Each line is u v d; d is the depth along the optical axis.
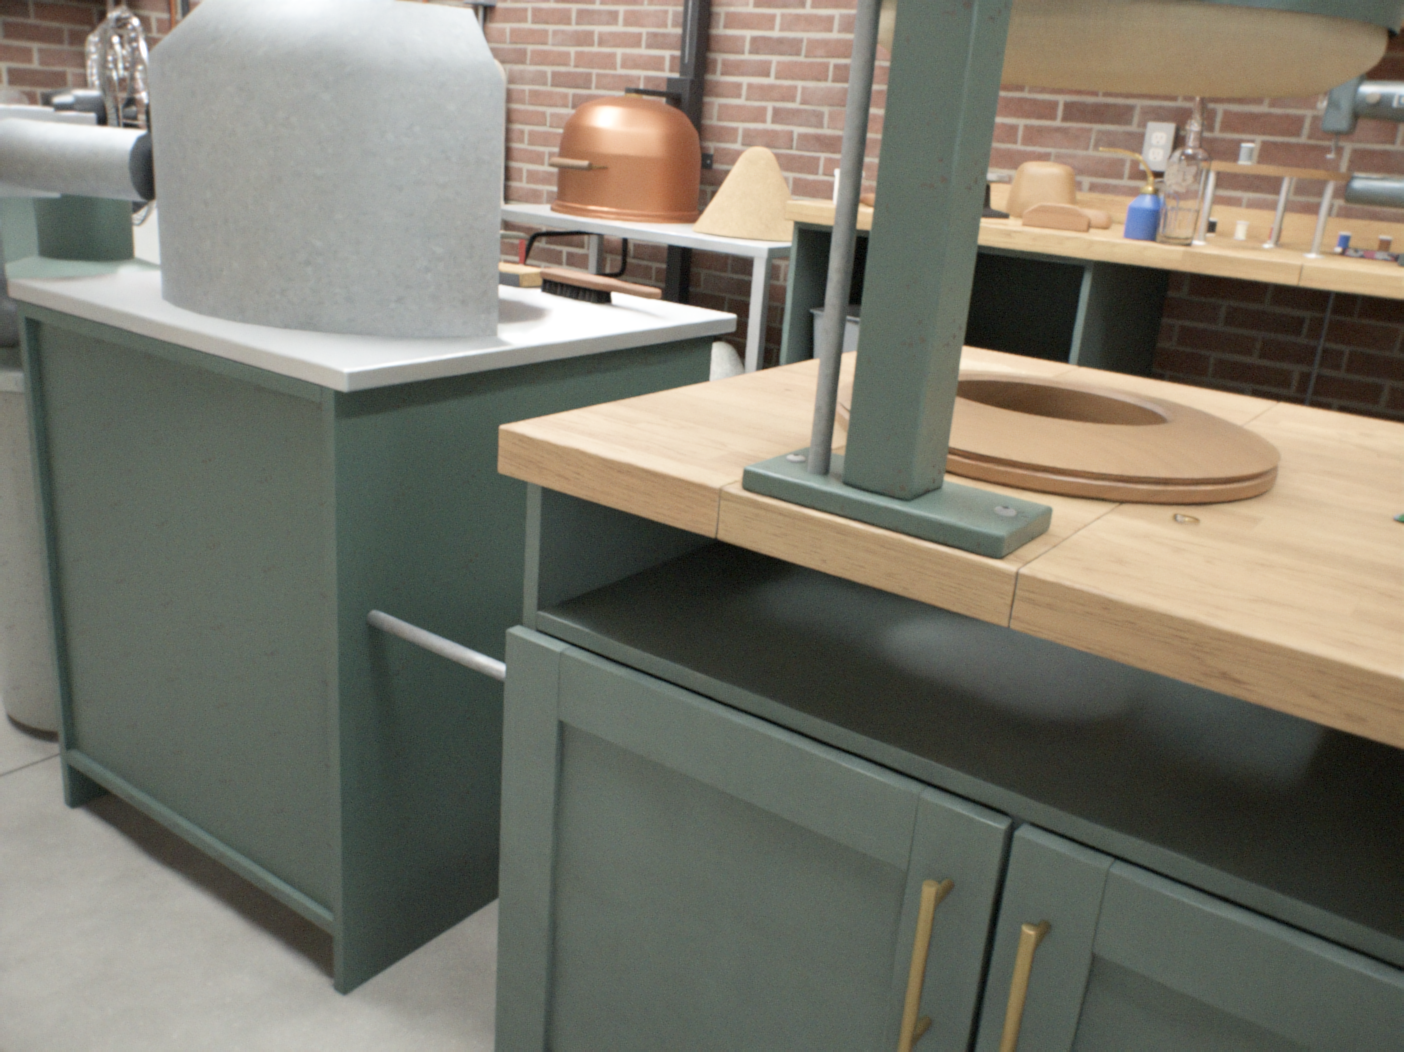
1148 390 1.516
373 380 1.307
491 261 1.494
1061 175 3.072
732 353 3.588
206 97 1.415
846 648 1.141
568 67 4.186
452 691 1.559
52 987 1.507
